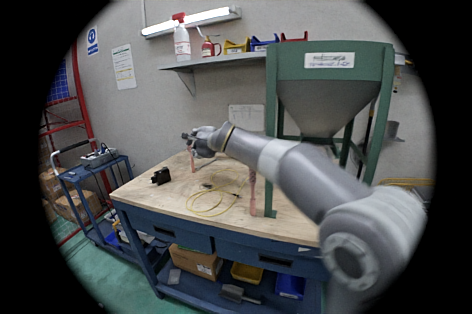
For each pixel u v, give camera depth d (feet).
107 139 4.932
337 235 0.523
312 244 1.480
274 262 1.762
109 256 4.218
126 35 3.468
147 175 2.794
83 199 3.472
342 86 1.185
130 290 3.401
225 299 2.848
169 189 2.370
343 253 0.508
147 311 3.008
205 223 1.822
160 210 2.001
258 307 2.694
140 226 2.344
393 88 2.353
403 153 2.621
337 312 0.575
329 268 0.586
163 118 3.958
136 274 3.789
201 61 2.541
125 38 3.503
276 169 0.834
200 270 3.164
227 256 1.947
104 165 4.137
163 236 2.233
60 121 5.635
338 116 1.394
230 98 3.279
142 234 3.432
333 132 1.540
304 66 1.198
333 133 1.549
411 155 2.580
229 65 3.057
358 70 1.091
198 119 3.670
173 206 2.017
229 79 3.152
